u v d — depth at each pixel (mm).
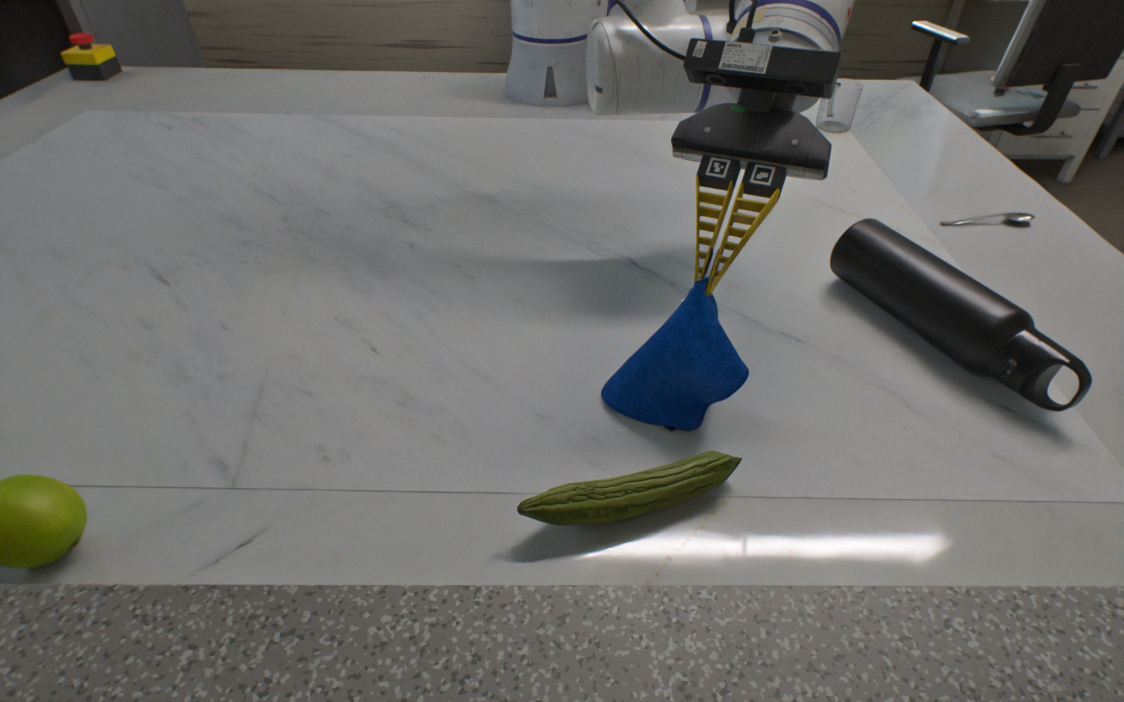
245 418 616
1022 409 638
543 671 274
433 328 727
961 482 567
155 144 1114
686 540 519
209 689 267
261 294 773
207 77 1398
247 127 1179
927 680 273
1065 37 1941
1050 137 2627
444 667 275
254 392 643
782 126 567
